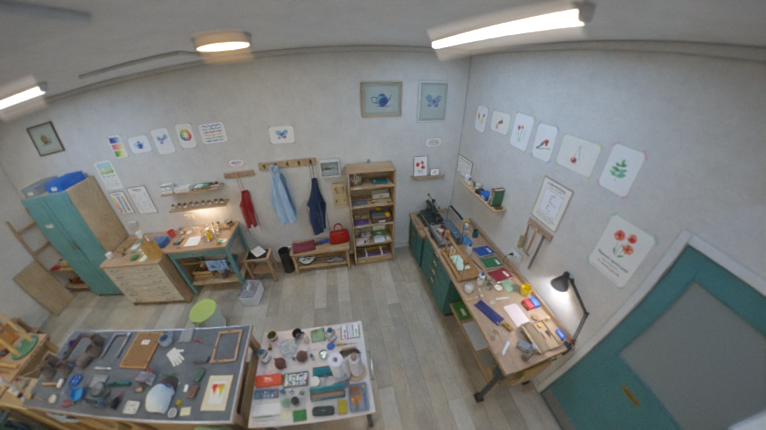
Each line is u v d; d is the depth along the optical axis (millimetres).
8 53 395
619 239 1209
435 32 1562
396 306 2927
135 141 2245
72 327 2216
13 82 751
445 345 2445
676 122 827
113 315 2506
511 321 1792
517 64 1874
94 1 407
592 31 967
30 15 294
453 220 3368
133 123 2144
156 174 2509
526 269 2110
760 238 528
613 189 1227
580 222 1497
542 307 1870
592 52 1193
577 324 1532
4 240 1797
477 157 2774
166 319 2584
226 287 3140
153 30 808
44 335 1405
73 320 2308
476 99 2607
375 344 2484
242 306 2875
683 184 835
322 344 1790
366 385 1501
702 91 686
